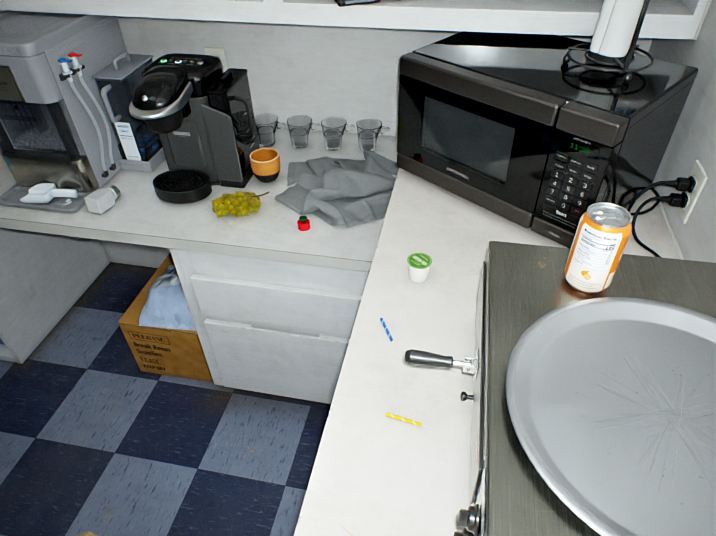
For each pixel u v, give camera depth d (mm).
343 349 1590
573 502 519
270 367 1729
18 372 2072
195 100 1439
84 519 1634
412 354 782
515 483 553
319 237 1399
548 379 650
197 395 1969
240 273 1494
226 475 1730
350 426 825
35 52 1309
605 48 1070
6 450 1818
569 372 657
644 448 579
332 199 1493
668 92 1027
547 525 521
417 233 1197
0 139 1863
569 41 1245
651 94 1010
